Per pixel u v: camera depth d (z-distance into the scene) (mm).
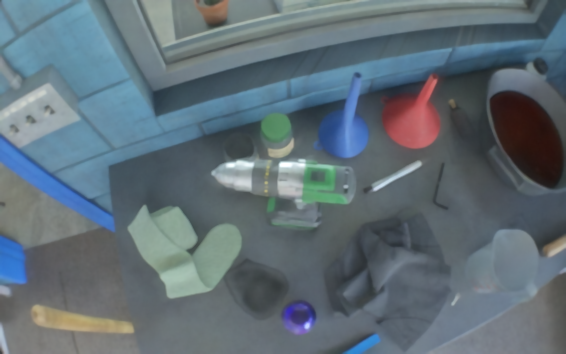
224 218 732
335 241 711
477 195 741
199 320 655
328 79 742
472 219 721
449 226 717
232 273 690
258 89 706
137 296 670
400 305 658
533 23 807
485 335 1396
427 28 764
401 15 723
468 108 824
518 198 735
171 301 668
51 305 1456
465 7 740
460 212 728
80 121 600
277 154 739
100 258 1561
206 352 631
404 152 781
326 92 788
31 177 672
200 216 733
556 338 1331
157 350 629
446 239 707
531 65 803
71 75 486
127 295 670
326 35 710
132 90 582
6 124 439
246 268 694
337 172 524
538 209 723
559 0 650
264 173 524
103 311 1464
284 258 700
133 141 729
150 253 679
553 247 651
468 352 1372
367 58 731
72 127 605
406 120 756
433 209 732
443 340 629
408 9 723
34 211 1647
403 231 693
